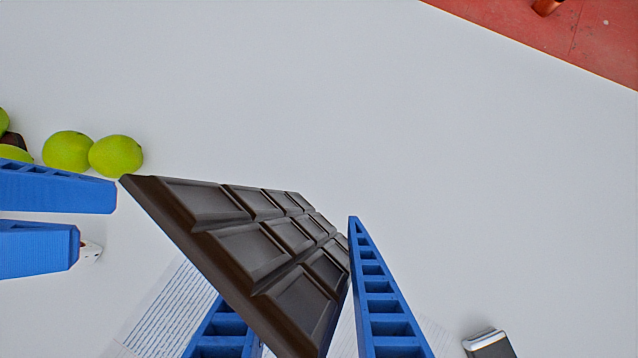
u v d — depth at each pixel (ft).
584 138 1.878
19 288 1.480
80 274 1.511
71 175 0.466
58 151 1.478
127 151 1.531
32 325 1.435
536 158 1.821
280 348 0.233
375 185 1.723
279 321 0.245
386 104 1.884
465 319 1.533
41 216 1.586
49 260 0.332
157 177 0.285
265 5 2.071
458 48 2.039
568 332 1.537
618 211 1.745
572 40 2.822
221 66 1.910
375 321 0.366
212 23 2.005
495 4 2.912
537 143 1.852
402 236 1.643
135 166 1.580
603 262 1.652
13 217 1.578
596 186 1.785
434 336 1.502
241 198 0.414
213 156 1.729
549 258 1.645
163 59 1.905
